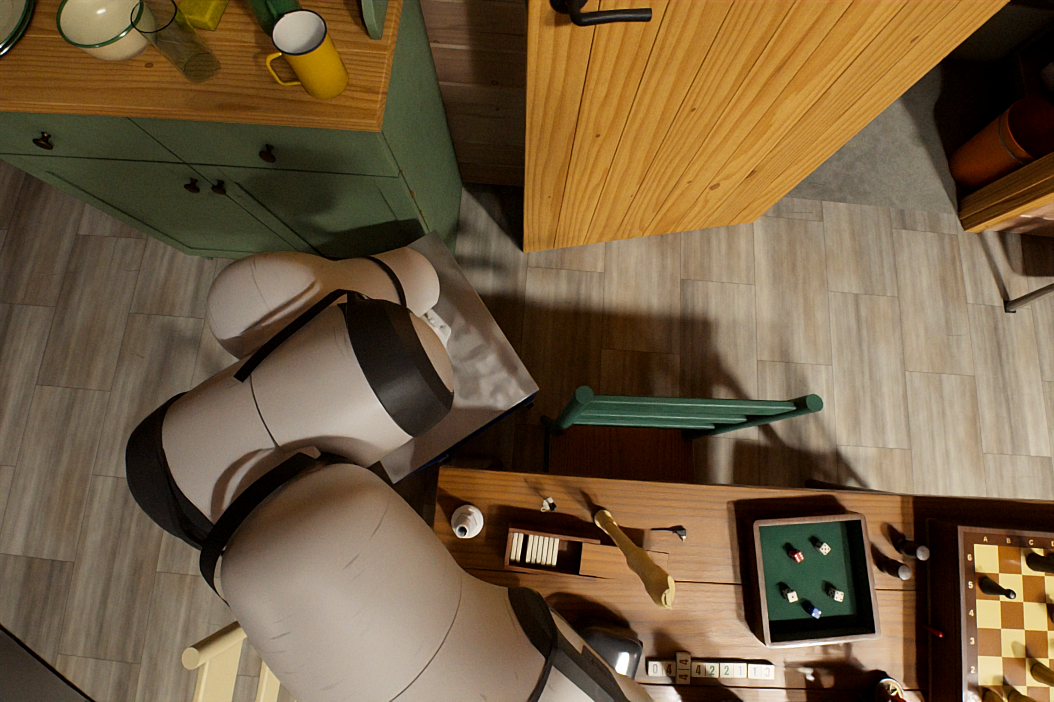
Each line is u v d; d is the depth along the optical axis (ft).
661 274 5.159
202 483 0.741
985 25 5.326
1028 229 5.293
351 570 0.630
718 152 3.578
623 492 2.347
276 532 0.619
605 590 2.252
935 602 2.229
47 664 4.170
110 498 4.493
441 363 0.909
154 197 3.390
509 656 0.811
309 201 3.309
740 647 2.219
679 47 2.417
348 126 2.294
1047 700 2.020
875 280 5.238
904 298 5.207
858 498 2.379
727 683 2.185
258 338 0.924
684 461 3.335
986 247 5.376
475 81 3.663
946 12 2.407
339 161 2.703
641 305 5.080
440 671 0.704
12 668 3.918
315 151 2.610
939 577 2.227
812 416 4.904
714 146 3.480
